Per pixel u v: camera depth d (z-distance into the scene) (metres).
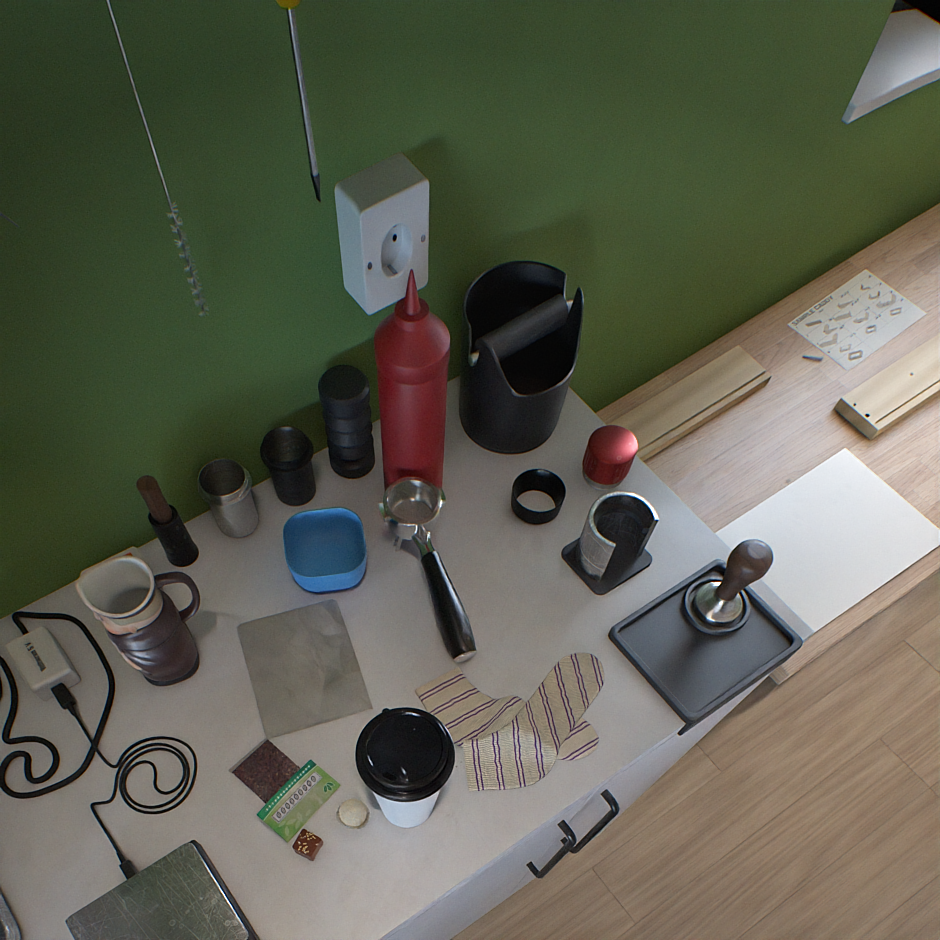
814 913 1.547
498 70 0.596
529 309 0.763
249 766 0.672
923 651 1.763
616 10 0.617
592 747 0.687
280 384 0.703
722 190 0.877
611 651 0.726
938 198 1.227
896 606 1.805
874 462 1.035
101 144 0.477
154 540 0.765
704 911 1.547
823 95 0.854
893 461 1.036
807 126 0.881
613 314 0.933
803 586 0.964
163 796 0.670
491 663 0.720
